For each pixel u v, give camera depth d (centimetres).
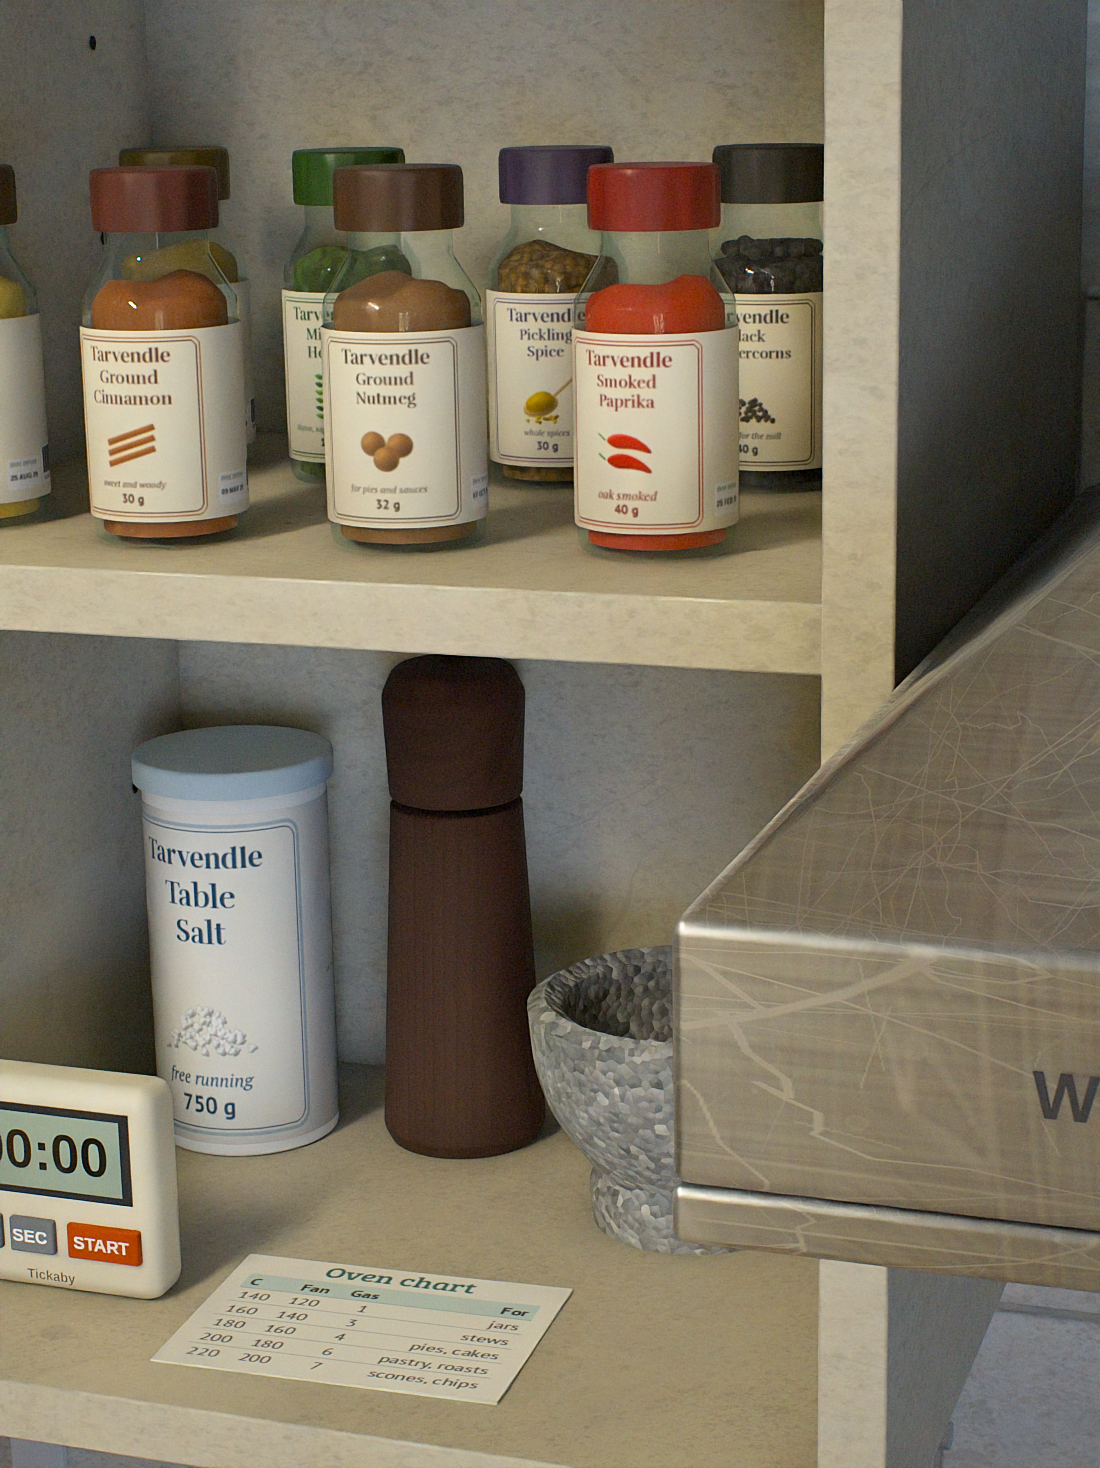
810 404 82.6
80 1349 81.6
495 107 93.4
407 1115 95.0
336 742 100.9
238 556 75.3
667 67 91.2
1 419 79.3
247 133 96.4
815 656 68.1
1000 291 76.5
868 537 65.7
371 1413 77.5
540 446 84.3
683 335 71.7
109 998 98.6
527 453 84.5
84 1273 84.7
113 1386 79.3
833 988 47.2
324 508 82.7
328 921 95.8
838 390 65.1
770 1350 80.7
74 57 92.1
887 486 65.3
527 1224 89.5
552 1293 84.4
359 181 73.0
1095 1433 99.9
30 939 93.0
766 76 90.2
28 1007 93.2
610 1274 85.8
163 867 93.7
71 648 94.4
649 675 96.4
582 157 82.9
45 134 90.7
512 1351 80.8
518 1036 94.6
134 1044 100.7
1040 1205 47.0
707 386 72.4
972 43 70.6
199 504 76.3
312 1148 96.0
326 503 83.5
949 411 70.7
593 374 72.6
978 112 71.9
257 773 91.9
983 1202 47.3
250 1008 94.0
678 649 69.2
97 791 96.8
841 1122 47.8
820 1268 70.6
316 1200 91.7
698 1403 77.7
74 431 93.7
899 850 48.3
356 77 94.7
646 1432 76.1
